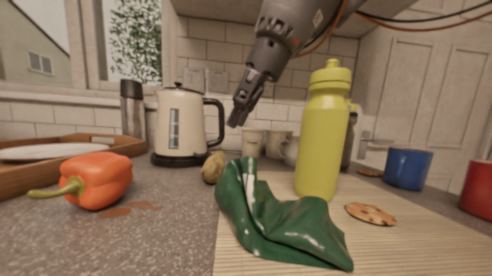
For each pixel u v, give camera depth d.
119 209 0.216
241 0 0.504
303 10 0.231
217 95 0.655
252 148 0.573
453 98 0.802
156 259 0.145
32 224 0.178
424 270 0.149
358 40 0.670
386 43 0.721
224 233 0.180
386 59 0.734
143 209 0.220
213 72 0.629
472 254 0.174
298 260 0.148
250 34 0.626
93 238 0.164
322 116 0.238
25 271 0.126
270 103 0.682
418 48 0.739
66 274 0.126
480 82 0.796
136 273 0.131
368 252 0.167
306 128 0.258
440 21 0.727
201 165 0.450
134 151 0.489
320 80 0.240
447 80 0.775
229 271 0.135
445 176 0.874
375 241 0.184
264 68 0.263
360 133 0.787
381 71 0.742
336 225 0.209
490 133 0.831
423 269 0.150
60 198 0.234
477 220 0.251
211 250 0.159
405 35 0.723
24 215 0.192
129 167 0.247
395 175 0.352
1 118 0.596
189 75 0.616
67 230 0.173
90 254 0.145
